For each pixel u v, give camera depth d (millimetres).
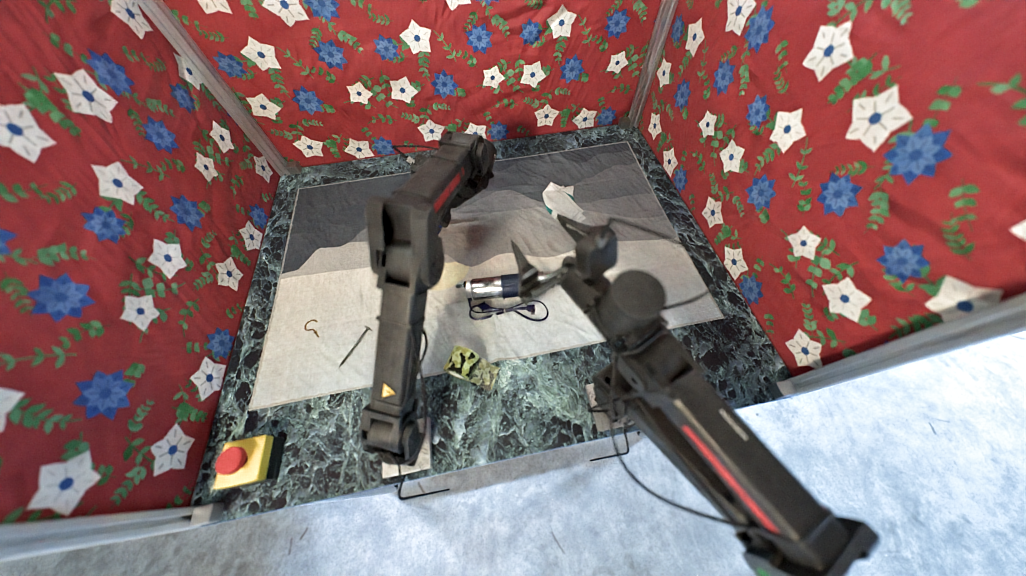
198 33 694
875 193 464
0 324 381
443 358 682
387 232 452
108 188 517
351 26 733
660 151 971
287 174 978
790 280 620
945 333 396
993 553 1200
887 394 1492
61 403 421
